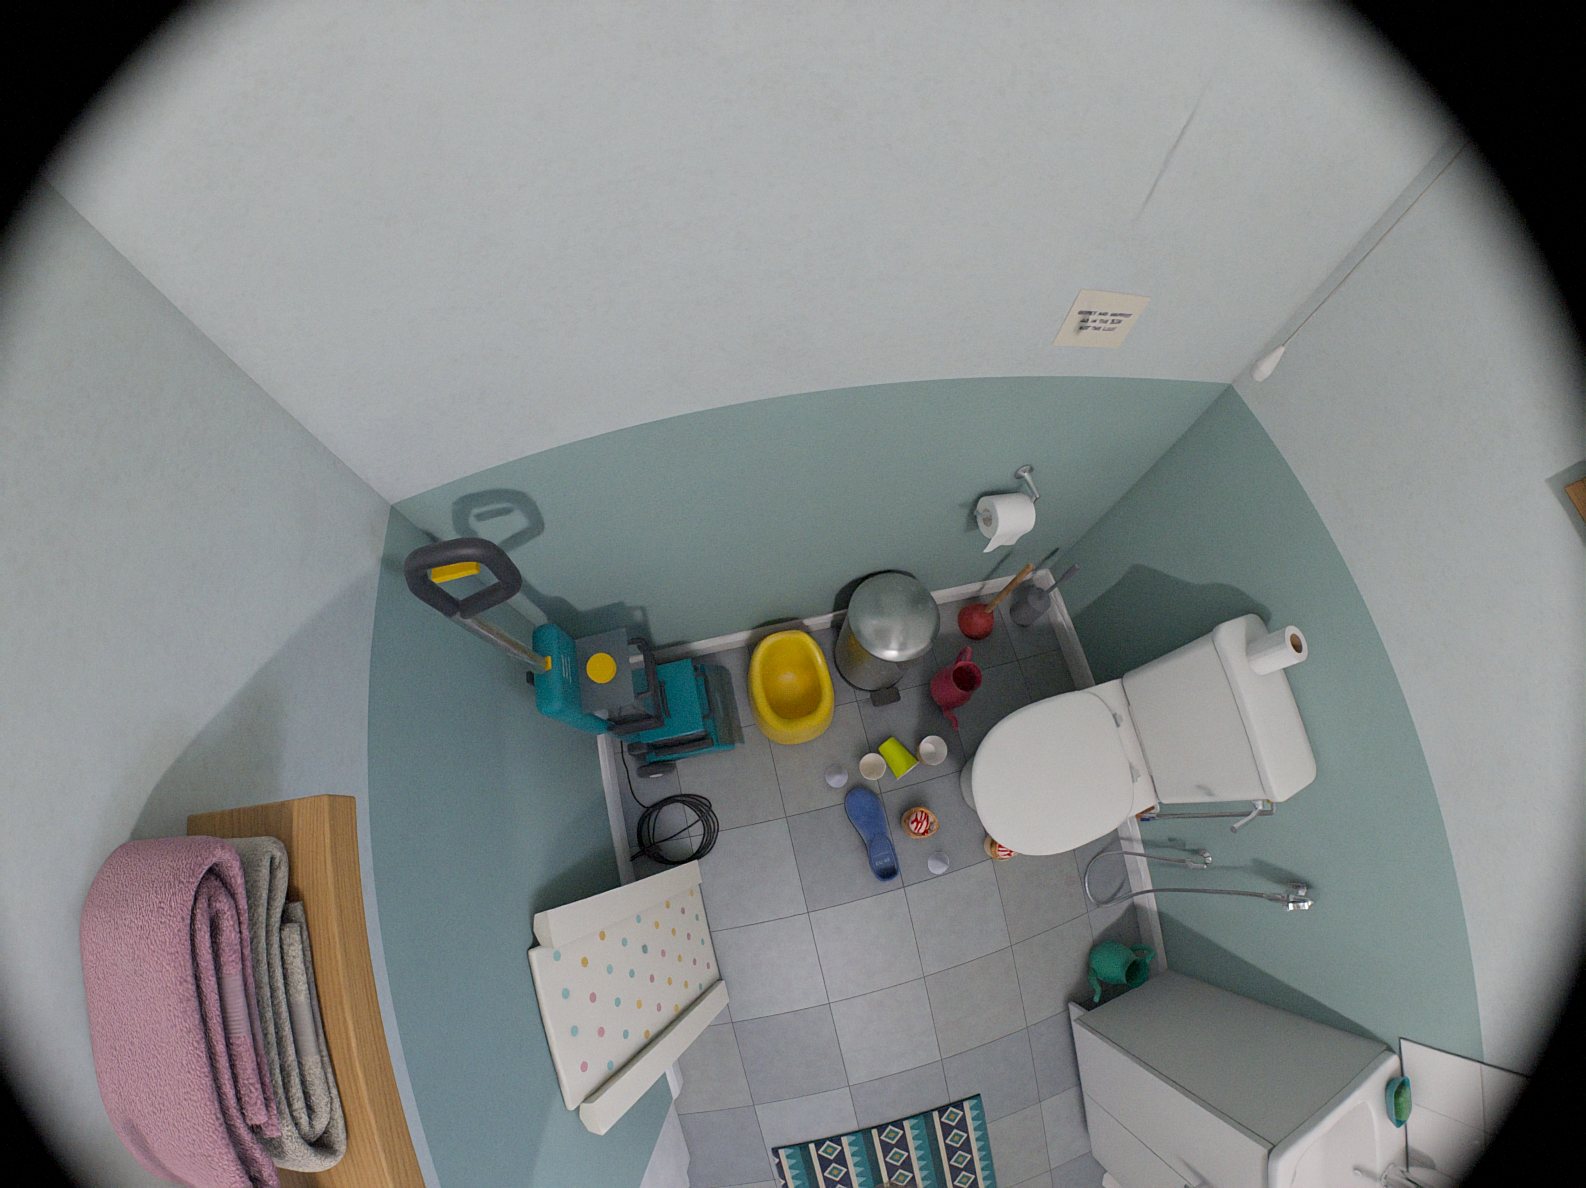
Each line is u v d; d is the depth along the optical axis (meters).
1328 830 0.600
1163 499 0.951
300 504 0.410
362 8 0.120
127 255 0.163
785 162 0.317
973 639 1.546
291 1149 0.131
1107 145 0.291
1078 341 0.569
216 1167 0.093
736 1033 1.180
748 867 1.345
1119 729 1.044
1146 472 0.981
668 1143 0.951
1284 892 0.661
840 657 1.431
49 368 0.128
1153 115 0.252
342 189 0.223
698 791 1.420
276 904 0.195
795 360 0.563
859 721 1.476
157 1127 0.092
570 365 0.489
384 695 0.530
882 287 0.470
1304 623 0.637
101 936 0.118
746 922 1.293
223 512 0.303
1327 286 0.406
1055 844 0.924
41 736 0.132
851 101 0.267
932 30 0.208
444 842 0.580
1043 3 0.178
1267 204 0.316
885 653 1.160
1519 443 0.222
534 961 0.680
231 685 0.300
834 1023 1.184
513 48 0.181
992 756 0.994
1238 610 0.799
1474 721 0.332
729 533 0.940
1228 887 0.868
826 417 0.680
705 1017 1.040
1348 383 0.437
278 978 0.175
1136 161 0.302
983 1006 1.174
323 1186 0.149
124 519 0.202
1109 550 1.201
